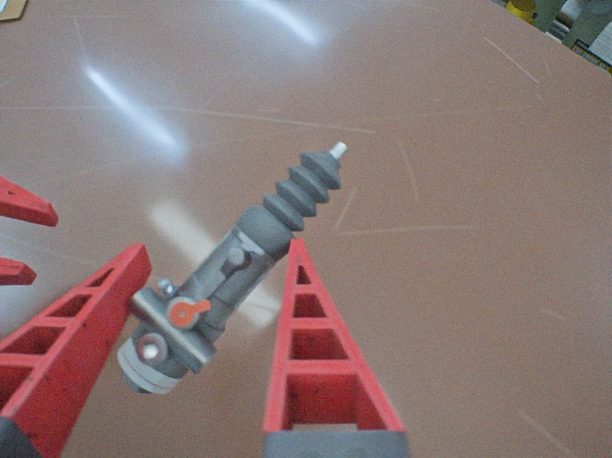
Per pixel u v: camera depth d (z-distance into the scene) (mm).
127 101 290
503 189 264
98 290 113
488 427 209
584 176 269
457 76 301
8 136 279
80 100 291
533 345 225
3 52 311
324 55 307
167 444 205
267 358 223
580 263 245
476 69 304
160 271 241
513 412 212
